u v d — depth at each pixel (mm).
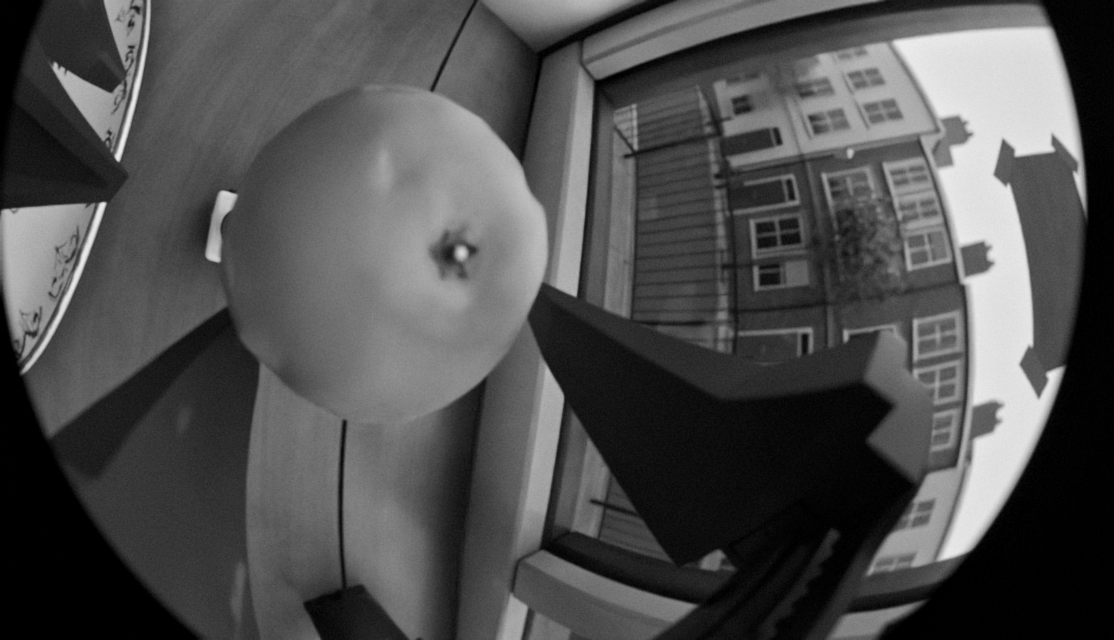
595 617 96
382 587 112
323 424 138
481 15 299
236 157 124
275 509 91
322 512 113
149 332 70
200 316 98
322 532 106
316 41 164
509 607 129
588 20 314
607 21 311
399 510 153
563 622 102
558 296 73
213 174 113
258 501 86
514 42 337
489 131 62
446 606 137
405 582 127
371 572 114
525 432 198
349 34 185
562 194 265
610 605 100
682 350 51
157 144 83
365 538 125
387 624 74
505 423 211
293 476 110
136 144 72
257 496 87
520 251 57
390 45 213
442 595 141
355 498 134
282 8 141
